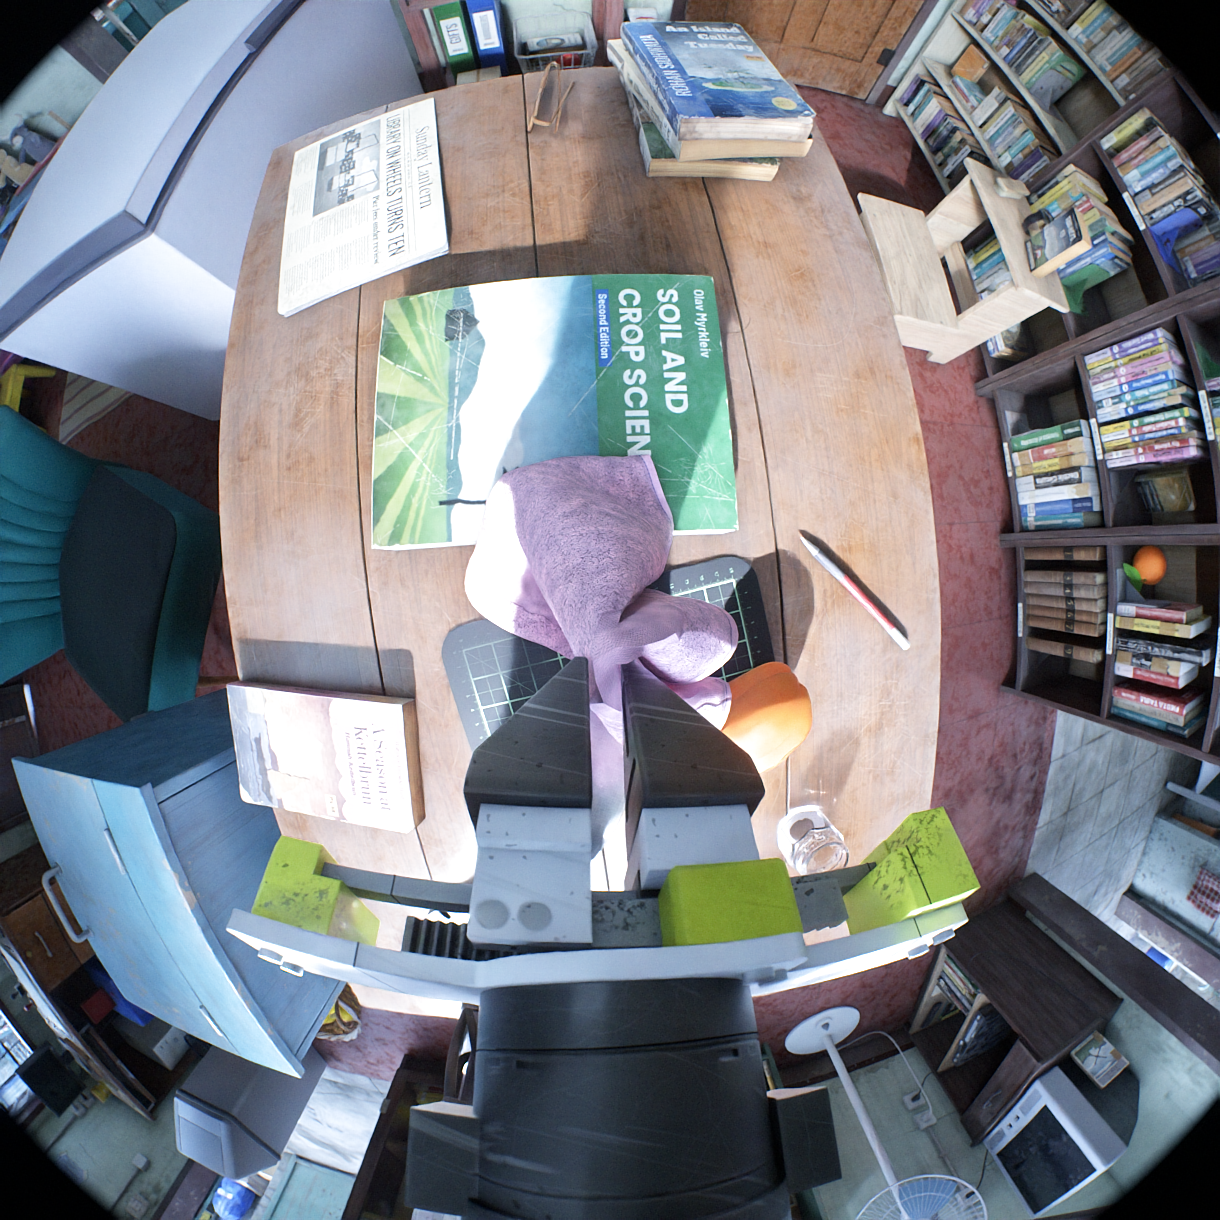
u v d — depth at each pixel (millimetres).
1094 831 1235
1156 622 580
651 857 81
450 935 88
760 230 352
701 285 320
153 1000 275
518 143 339
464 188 343
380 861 395
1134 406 549
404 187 335
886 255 813
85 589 621
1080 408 874
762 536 376
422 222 338
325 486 367
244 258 341
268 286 346
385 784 358
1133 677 658
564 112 335
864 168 1014
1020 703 1166
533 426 328
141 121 195
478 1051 58
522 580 341
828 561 370
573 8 667
